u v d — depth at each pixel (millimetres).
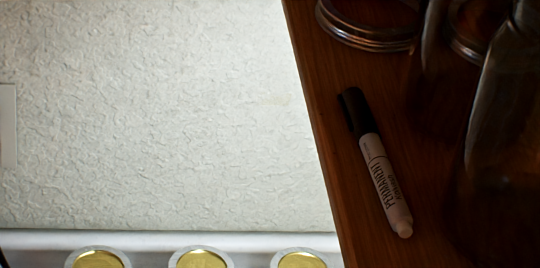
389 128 771
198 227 1316
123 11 1114
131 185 1261
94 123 1199
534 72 852
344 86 803
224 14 1132
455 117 792
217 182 1275
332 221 1338
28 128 1191
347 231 686
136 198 1275
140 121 1205
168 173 1257
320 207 1320
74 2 1099
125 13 1115
